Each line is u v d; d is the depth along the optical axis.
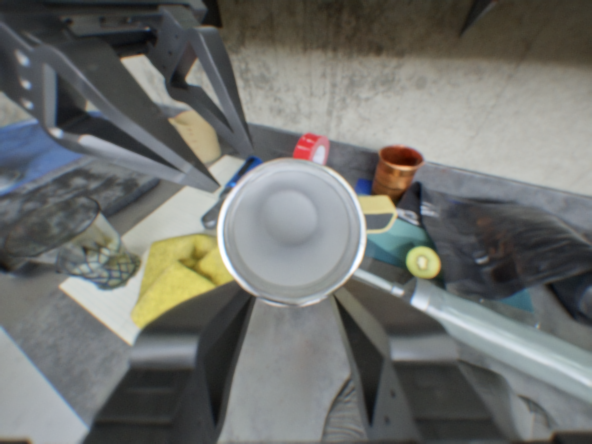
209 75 0.137
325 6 0.380
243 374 0.264
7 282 0.359
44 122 0.095
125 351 0.285
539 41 0.299
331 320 0.302
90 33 0.127
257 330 0.297
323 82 0.466
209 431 0.073
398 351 0.062
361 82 0.433
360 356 0.094
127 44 0.128
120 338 0.296
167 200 0.484
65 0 0.086
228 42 0.505
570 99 0.321
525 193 0.400
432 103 0.402
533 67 0.317
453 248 0.343
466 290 0.309
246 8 0.440
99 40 0.082
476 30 0.319
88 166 0.583
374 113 0.460
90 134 0.100
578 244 0.274
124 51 0.126
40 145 0.749
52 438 0.308
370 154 0.490
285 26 0.429
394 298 0.087
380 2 0.346
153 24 0.134
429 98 0.399
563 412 0.232
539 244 0.301
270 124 0.606
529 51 0.309
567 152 0.361
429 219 0.374
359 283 0.107
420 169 0.460
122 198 0.461
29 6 0.076
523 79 0.330
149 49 0.140
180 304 0.082
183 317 0.072
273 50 0.470
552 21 0.284
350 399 0.243
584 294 0.299
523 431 0.198
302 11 0.400
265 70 0.509
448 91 0.380
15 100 0.090
